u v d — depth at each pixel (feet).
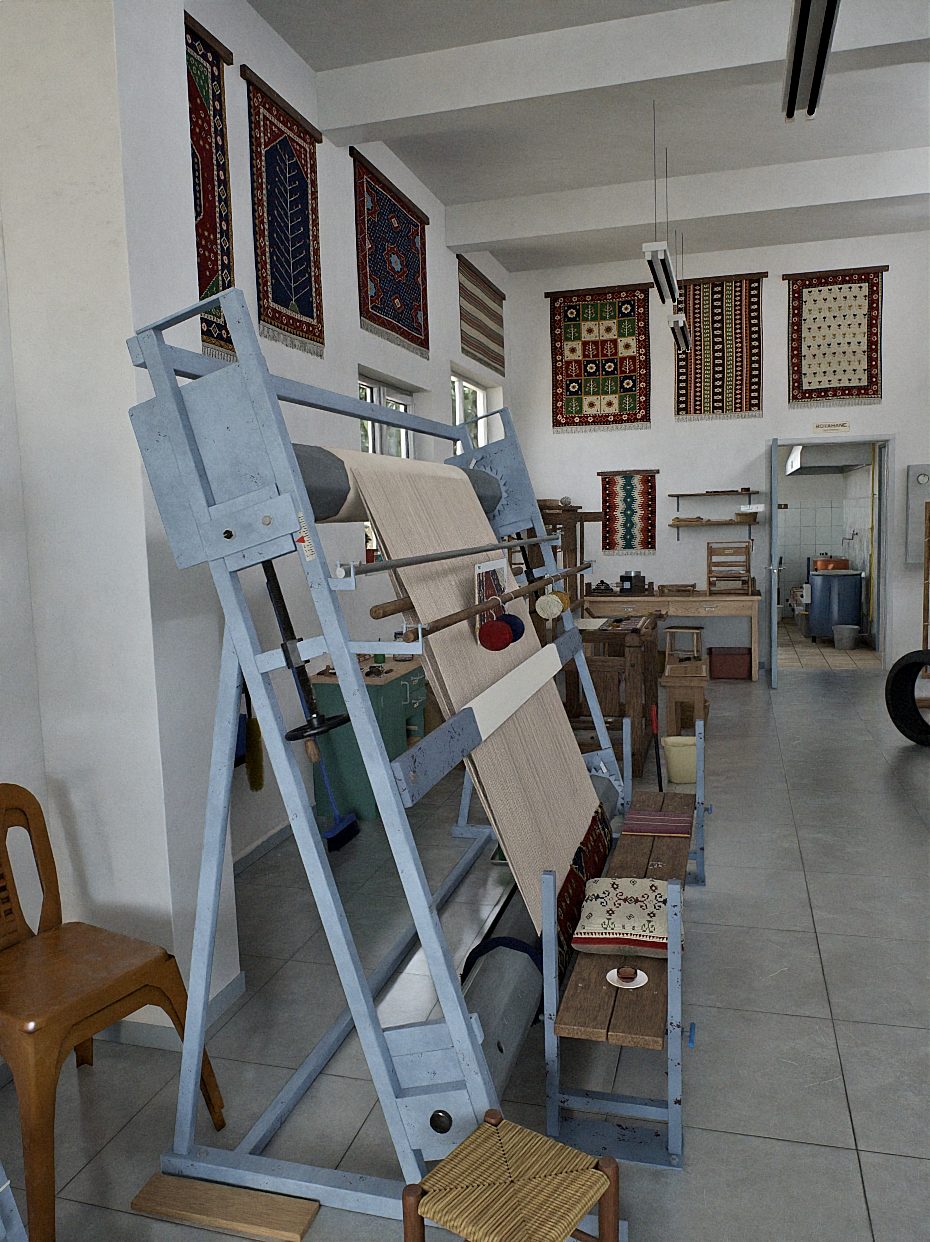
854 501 37.296
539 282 29.626
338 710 15.646
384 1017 9.442
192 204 9.136
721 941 10.862
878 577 31.464
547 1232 5.134
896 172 20.370
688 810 12.153
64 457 8.564
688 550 29.278
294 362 15.261
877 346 27.101
